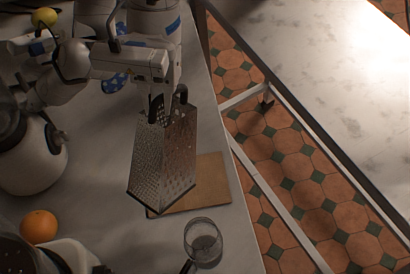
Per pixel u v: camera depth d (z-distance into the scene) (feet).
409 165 2.894
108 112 3.414
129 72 1.661
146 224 2.918
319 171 6.236
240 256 2.765
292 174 6.241
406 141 2.987
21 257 2.029
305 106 3.191
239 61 7.385
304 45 3.493
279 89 3.433
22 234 2.739
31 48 2.778
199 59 3.629
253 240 2.812
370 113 3.122
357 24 3.570
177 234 2.867
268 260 5.638
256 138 6.588
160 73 1.633
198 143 3.213
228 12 3.742
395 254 5.567
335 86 3.265
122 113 3.400
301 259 5.616
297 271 5.542
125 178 3.106
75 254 2.427
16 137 2.695
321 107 3.177
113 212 2.978
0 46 3.784
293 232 5.120
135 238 2.873
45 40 2.853
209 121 3.306
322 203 5.986
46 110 3.466
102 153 3.226
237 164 6.384
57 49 2.502
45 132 2.886
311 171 6.244
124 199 3.023
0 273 1.995
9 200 3.079
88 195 3.057
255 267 2.723
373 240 5.678
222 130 3.257
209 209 2.942
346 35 3.517
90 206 3.013
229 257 2.766
